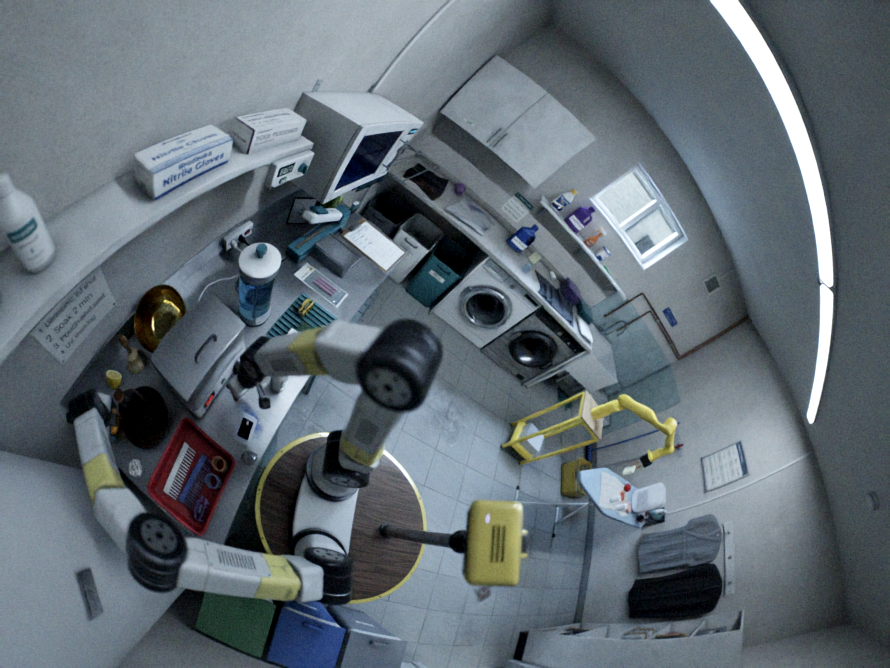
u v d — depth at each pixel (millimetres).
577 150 1623
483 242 2059
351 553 636
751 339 2194
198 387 423
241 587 218
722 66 336
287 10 160
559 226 2395
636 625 1370
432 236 2554
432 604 1351
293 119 450
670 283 2450
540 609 1781
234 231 711
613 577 2004
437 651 1116
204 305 483
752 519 1251
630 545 2145
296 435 1419
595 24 709
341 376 386
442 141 2017
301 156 543
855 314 350
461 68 1141
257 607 488
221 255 707
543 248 2591
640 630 1243
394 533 680
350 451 506
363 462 516
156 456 343
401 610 1209
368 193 1894
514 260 2267
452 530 1782
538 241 2552
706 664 422
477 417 2475
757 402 1827
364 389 373
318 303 959
